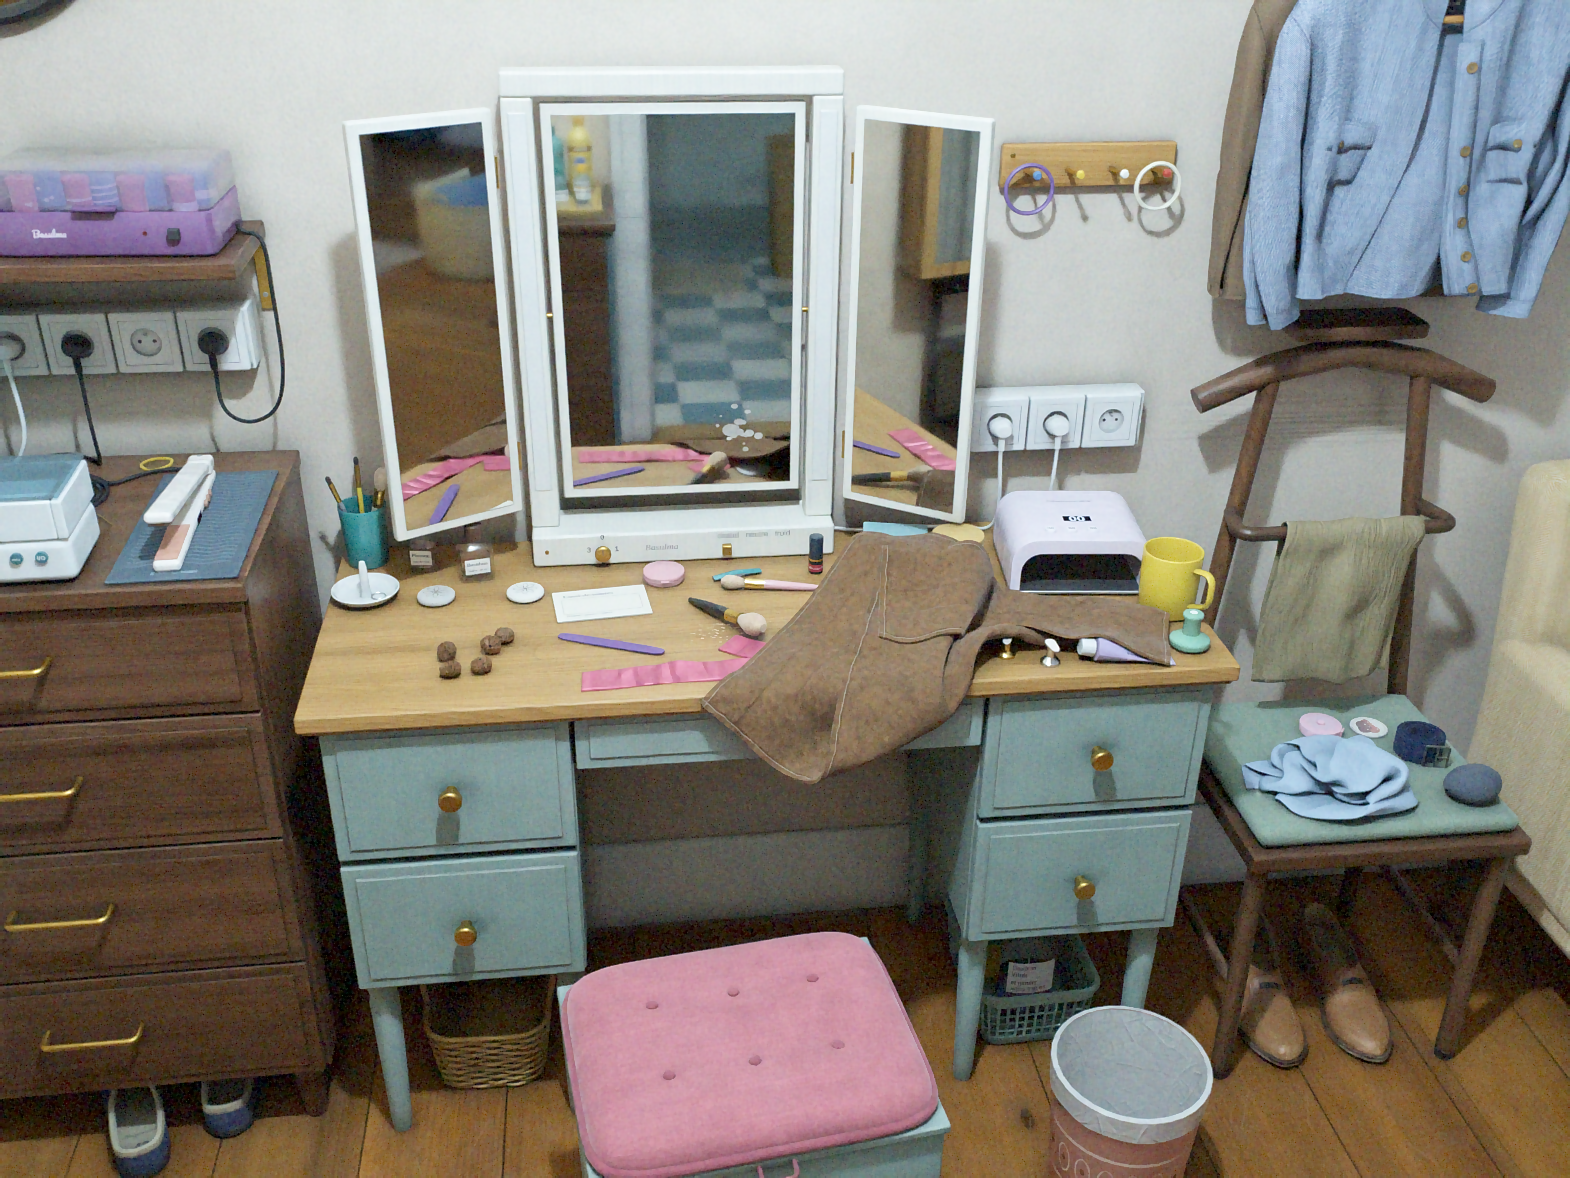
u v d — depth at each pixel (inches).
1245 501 89.34
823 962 73.64
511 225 77.43
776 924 104.05
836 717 73.97
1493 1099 91.15
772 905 104.54
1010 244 84.75
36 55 73.98
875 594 78.54
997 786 79.54
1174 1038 82.50
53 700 71.83
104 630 70.44
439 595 81.53
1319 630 89.93
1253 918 86.25
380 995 82.25
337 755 73.45
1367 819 84.77
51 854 76.14
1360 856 84.25
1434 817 85.05
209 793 75.38
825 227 79.46
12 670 69.57
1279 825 84.14
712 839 101.61
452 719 72.52
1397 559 88.51
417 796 75.18
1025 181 82.51
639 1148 64.08
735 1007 70.89
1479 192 79.66
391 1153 86.28
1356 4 73.46
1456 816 85.18
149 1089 89.70
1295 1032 93.68
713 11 76.91
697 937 102.76
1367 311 87.78
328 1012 85.62
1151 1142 76.85
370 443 85.51
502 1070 89.74
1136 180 82.03
